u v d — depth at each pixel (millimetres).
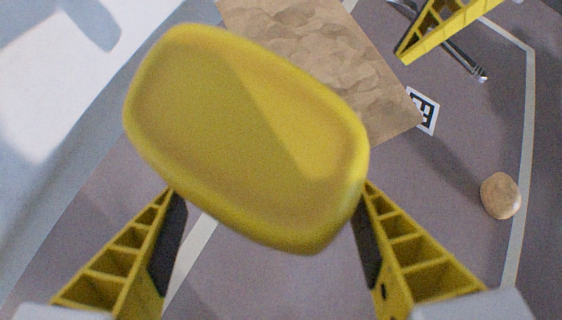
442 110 364
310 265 279
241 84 70
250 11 425
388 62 394
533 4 509
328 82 372
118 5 357
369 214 79
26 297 246
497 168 331
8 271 321
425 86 380
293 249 64
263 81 70
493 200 281
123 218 290
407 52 103
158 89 69
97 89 384
